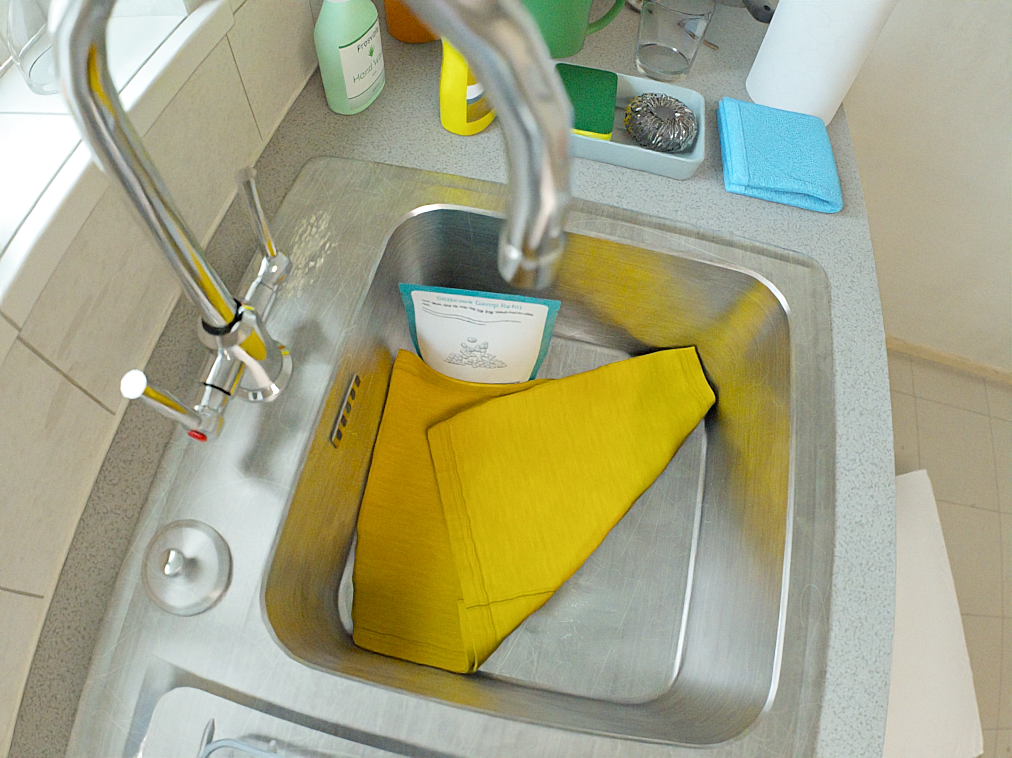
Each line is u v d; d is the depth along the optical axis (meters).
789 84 0.552
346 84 0.527
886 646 0.361
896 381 1.491
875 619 0.370
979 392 1.487
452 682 0.429
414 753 0.330
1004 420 1.449
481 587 0.518
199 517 0.386
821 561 0.385
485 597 0.511
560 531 0.544
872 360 0.464
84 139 0.210
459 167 0.537
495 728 0.336
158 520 0.383
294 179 0.525
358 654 0.453
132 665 0.337
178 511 0.387
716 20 0.682
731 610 0.446
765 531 0.431
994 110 0.827
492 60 0.150
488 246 0.548
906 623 1.031
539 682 0.497
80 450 0.377
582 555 0.531
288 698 0.338
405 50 0.618
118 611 0.351
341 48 0.490
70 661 0.335
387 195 0.516
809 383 0.449
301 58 0.568
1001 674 1.128
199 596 0.356
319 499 0.449
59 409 0.349
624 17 0.668
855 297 0.493
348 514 0.523
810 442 0.427
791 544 0.392
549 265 0.231
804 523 0.399
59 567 0.360
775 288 0.490
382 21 0.645
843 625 0.368
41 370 0.326
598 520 0.545
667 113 0.532
